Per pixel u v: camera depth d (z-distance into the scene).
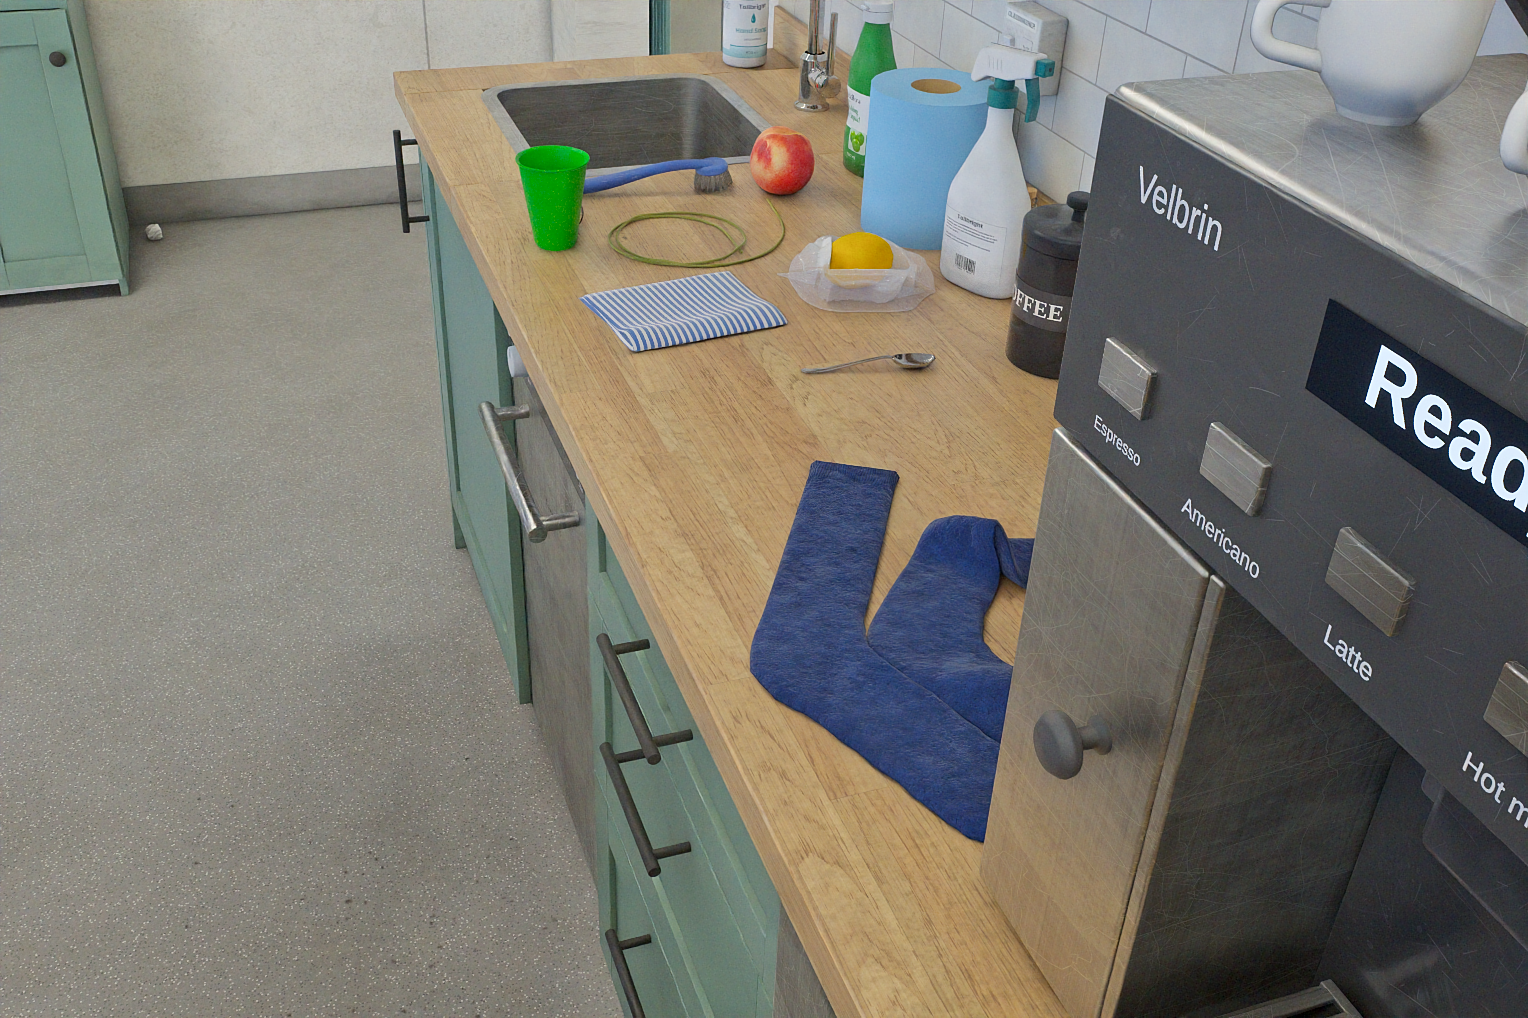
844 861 0.914
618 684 1.259
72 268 3.543
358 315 3.592
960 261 1.644
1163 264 0.607
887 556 1.200
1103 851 0.737
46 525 2.776
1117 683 0.699
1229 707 0.652
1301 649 0.561
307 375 3.320
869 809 0.953
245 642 2.501
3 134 3.344
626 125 2.318
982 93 1.704
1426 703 0.502
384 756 2.276
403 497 2.905
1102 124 0.633
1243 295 0.561
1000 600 1.154
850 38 2.184
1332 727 0.687
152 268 3.781
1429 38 0.553
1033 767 0.796
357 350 3.434
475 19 4.040
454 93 2.197
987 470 1.322
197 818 2.150
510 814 2.181
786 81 2.312
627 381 1.441
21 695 2.365
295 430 3.110
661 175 1.933
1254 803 0.698
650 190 1.885
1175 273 0.600
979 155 1.583
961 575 1.166
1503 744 0.472
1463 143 0.571
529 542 2.002
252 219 4.082
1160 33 1.469
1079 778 0.749
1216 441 0.584
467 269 2.097
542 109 2.258
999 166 1.571
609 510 1.248
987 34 1.797
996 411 1.417
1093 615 0.711
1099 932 0.755
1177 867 0.704
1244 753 0.674
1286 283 0.536
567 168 1.710
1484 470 0.460
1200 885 0.719
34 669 2.420
